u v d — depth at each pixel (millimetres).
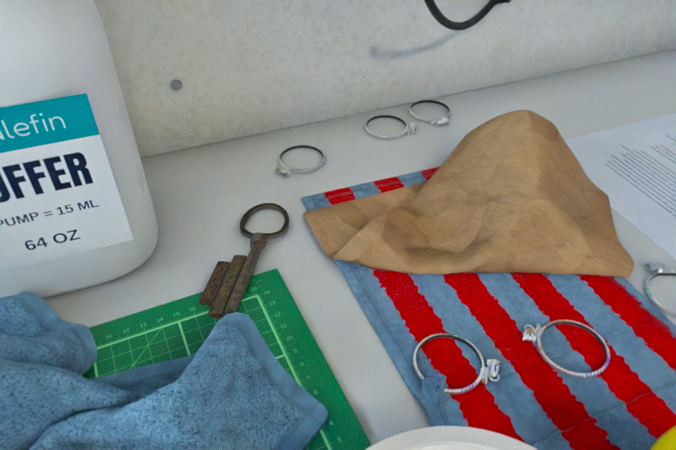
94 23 299
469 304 352
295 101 502
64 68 278
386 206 419
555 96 561
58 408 249
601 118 528
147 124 463
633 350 325
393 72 522
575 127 516
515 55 564
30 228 318
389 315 345
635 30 605
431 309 349
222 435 263
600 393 304
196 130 483
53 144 293
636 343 329
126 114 340
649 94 564
